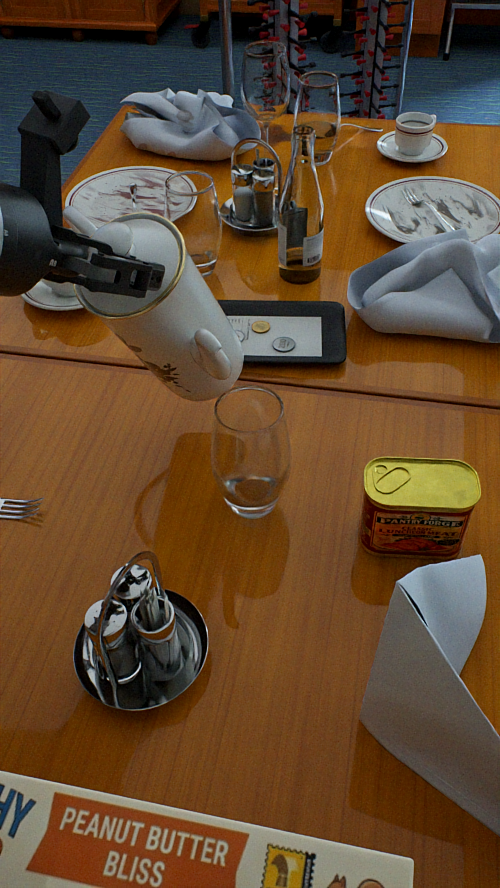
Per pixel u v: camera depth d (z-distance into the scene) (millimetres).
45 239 492
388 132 1335
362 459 791
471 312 901
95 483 779
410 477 664
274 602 673
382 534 676
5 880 254
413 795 556
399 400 852
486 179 1205
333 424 829
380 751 579
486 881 516
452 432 815
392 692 524
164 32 3942
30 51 3803
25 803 271
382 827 541
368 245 1080
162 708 608
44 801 271
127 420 843
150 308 603
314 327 944
